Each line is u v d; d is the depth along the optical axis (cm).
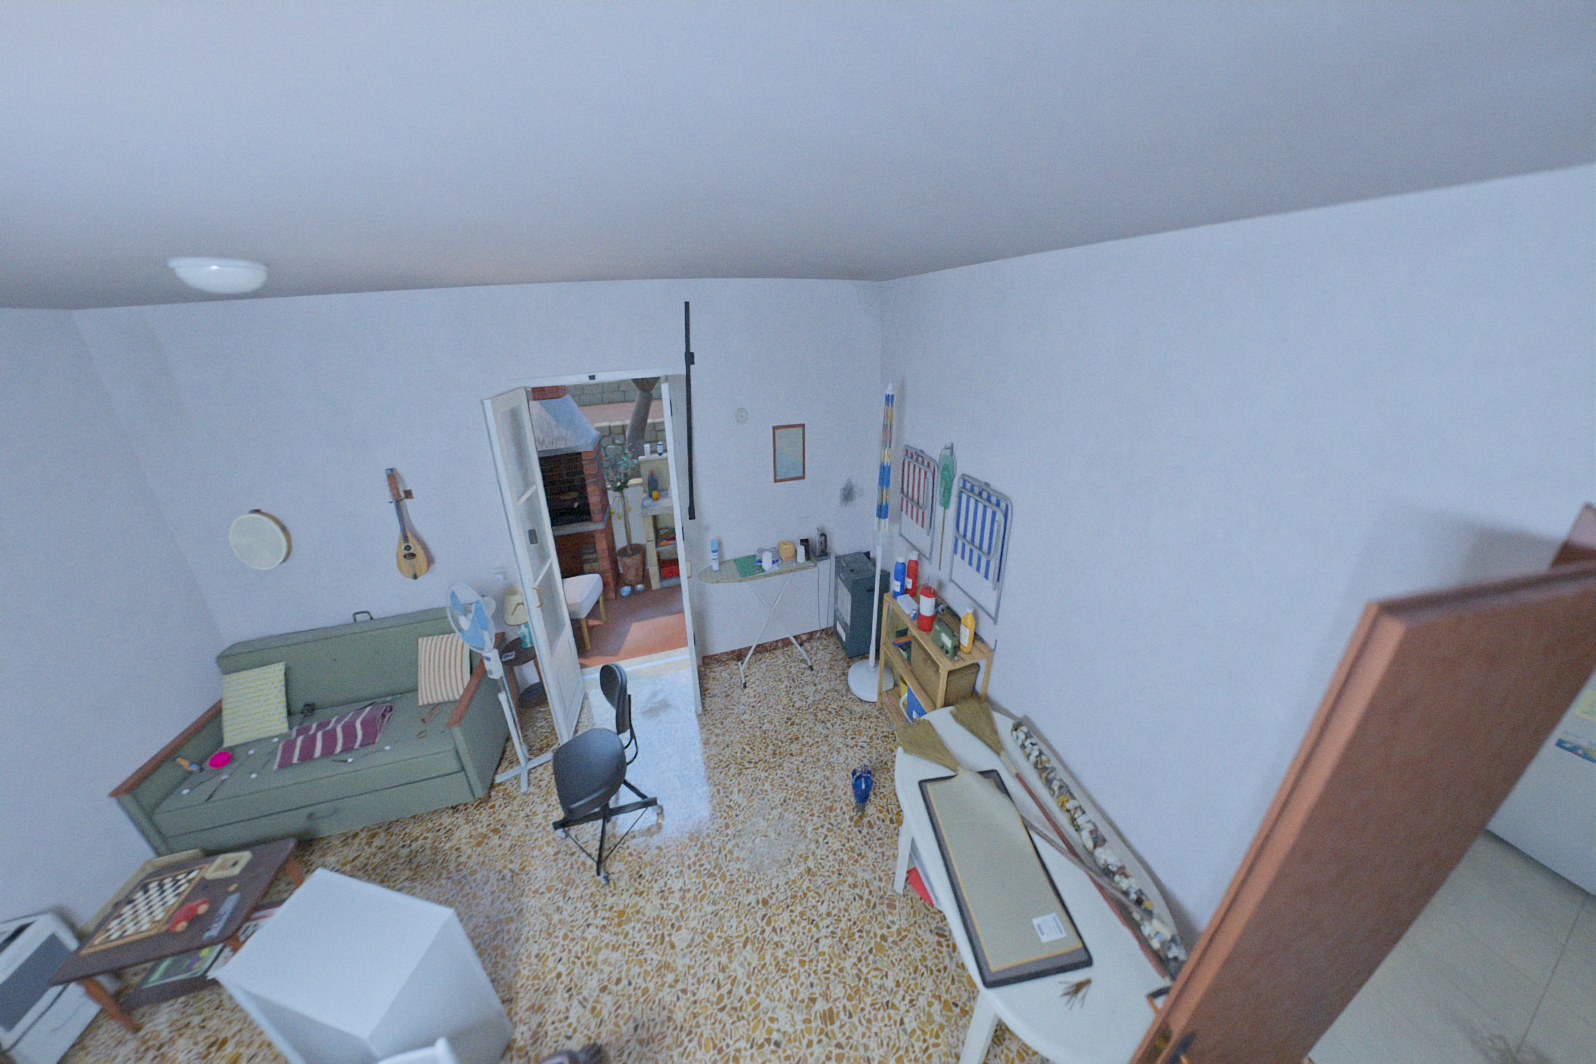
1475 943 180.0
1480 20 37.8
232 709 240.9
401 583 289.8
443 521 288.2
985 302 233.9
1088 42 48.4
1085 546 187.4
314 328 233.4
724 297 308.4
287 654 257.7
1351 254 97.1
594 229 140.5
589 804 220.6
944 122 71.3
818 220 142.6
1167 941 131.5
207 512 238.6
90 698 188.8
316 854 234.0
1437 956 178.1
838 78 58.5
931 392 295.5
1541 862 201.9
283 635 264.3
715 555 341.1
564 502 485.7
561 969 195.5
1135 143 74.7
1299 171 80.4
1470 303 80.0
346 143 65.4
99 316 197.6
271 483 246.6
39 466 177.4
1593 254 65.3
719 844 252.0
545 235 143.1
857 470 386.3
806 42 50.5
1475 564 82.6
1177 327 140.5
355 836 245.0
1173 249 138.5
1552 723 70.6
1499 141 60.4
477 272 206.0
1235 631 131.6
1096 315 170.2
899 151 84.4
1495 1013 158.4
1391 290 91.2
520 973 193.1
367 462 262.3
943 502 288.8
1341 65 47.5
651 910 220.0
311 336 233.9
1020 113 66.8
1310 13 40.1
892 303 333.7
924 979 193.0
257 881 178.6
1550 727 71.0
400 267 174.4
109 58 39.7
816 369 346.9
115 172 63.8
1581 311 67.2
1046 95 60.9
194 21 37.1
